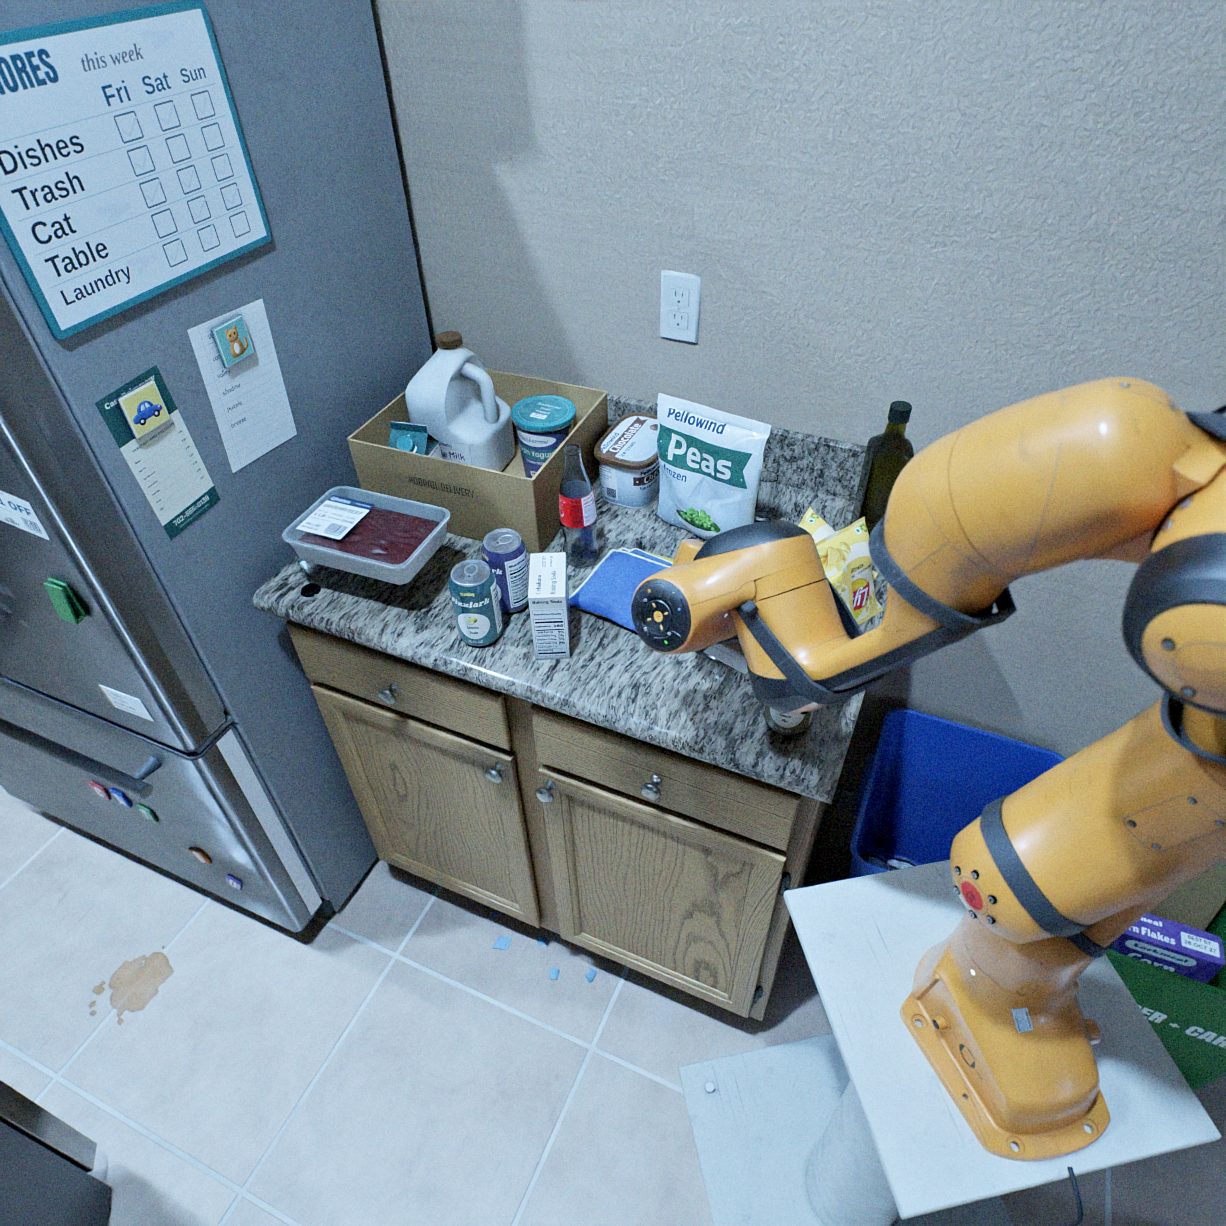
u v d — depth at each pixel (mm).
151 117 973
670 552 1363
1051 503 479
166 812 1573
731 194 1239
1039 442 479
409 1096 1602
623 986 1751
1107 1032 895
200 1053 1665
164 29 959
